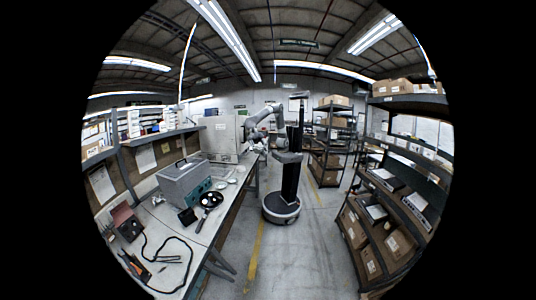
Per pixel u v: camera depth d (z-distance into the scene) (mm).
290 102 4601
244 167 1068
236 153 1161
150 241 200
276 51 2559
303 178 2624
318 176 2474
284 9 872
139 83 1683
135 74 1296
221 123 1081
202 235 369
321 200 1794
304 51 2455
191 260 221
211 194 593
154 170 644
